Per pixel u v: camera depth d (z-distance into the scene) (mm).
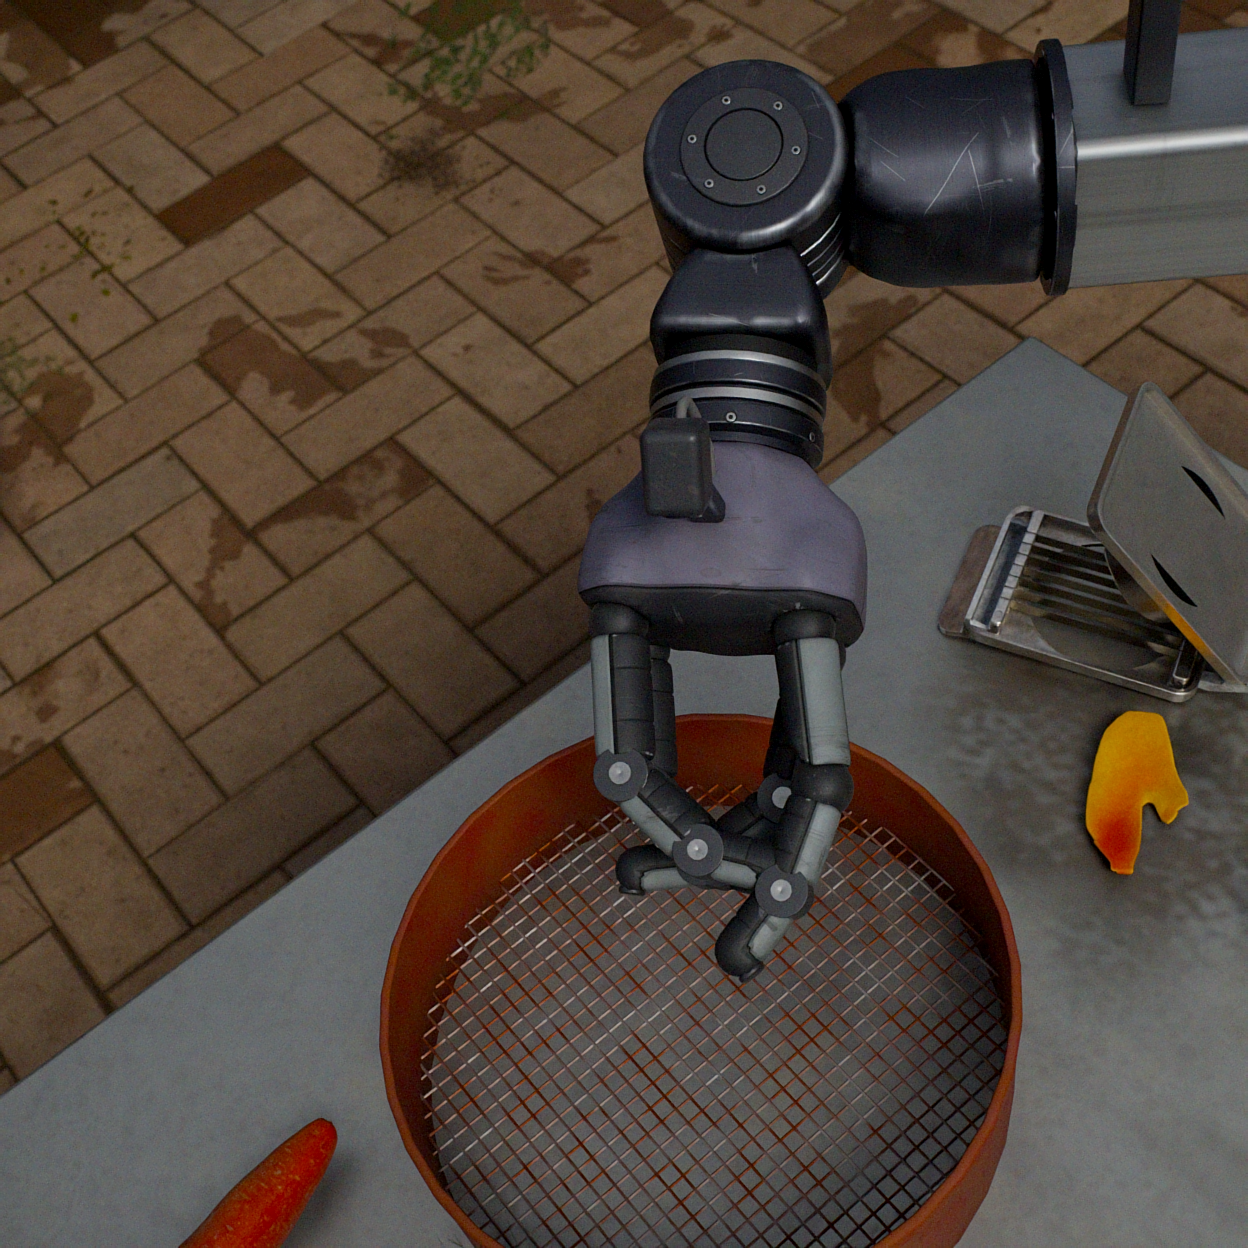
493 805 682
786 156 543
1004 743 744
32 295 2429
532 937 721
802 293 538
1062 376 872
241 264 2398
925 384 2063
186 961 738
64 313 2389
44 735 1932
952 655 777
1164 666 749
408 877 748
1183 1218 613
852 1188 637
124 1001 1708
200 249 2433
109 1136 694
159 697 1941
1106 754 724
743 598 519
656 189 551
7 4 2927
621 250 2296
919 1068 642
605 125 2468
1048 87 542
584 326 2215
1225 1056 646
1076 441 844
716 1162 650
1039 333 2085
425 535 2031
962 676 769
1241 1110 633
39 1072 716
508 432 2122
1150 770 719
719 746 706
